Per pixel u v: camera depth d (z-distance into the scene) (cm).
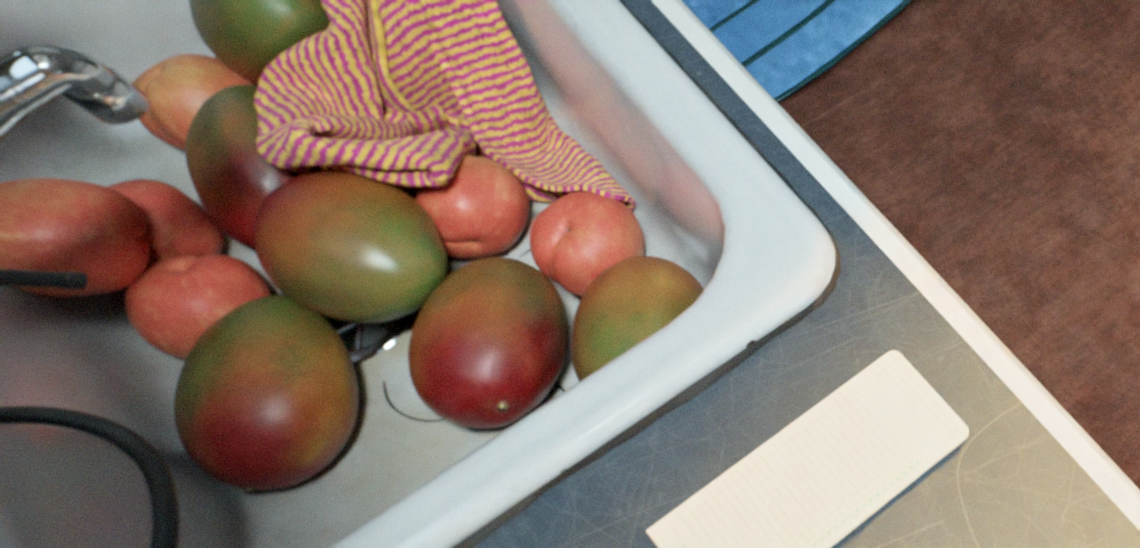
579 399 66.0
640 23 81.1
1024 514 64.7
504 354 79.3
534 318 81.5
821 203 74.5
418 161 81.8
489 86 93.1
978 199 177.7
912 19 194.9
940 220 175.8
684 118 75.7
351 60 88.1
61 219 78.1
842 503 64.6
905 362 68.8
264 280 87.3
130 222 81.3
